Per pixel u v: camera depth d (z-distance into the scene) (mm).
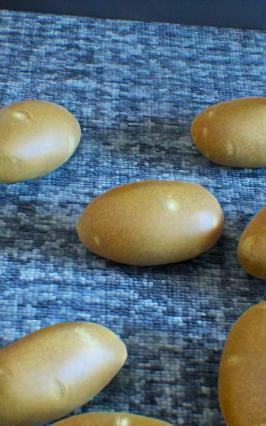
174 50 1191
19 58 1153
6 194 994
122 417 749
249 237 899
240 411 789
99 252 922
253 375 795
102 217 913
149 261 919
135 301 911
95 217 916
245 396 790
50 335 782
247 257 895
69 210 986
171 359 869
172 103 1120
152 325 893
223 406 804
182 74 1159
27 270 926
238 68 1177
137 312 902
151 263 923
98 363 786
